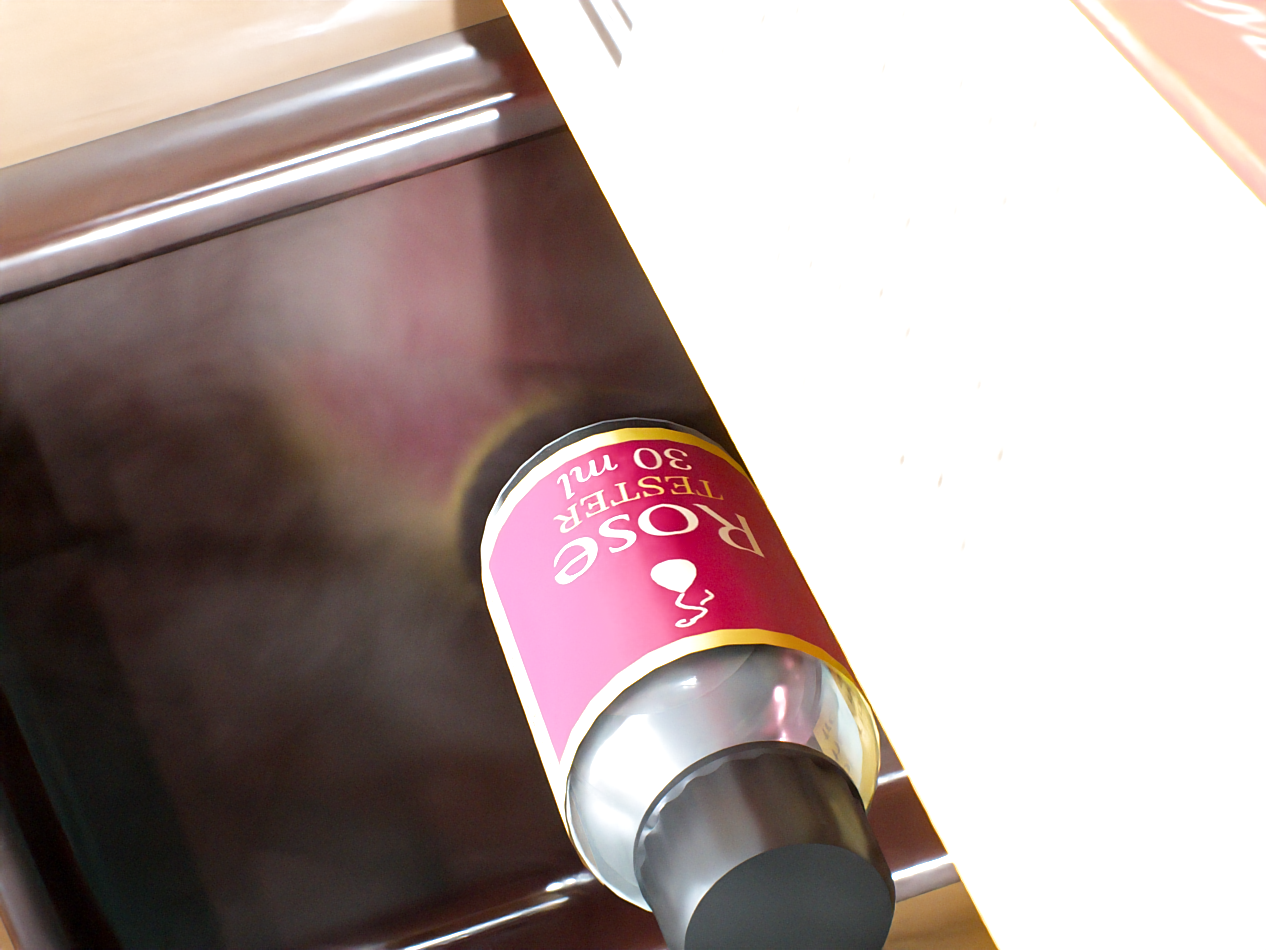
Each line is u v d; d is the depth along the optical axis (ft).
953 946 1.321
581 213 1.072
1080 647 0.528
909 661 0.590
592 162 0.819
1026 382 0.563
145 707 1.135
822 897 0.939
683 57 0.765
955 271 0.598
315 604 1.129
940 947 1.319
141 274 1.045
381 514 1.116
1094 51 0.558
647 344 1.105
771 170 0.698
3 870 1.097
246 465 1.093
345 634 1.139
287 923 1.202
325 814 1.179
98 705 1.130
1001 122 0.589
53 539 1.090
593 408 1.114
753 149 0.710
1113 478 0.526
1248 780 0.472
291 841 1.182
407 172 0.996
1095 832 0.513
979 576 0.568
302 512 1.108
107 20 1.020
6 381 1.054
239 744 1.153
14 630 1.105
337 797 1.176
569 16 0.859
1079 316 0.547
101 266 0.989
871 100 0.650
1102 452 0.532
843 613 0.622
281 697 1.147
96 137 1.041
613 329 1.099
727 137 0.727
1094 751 0.518
